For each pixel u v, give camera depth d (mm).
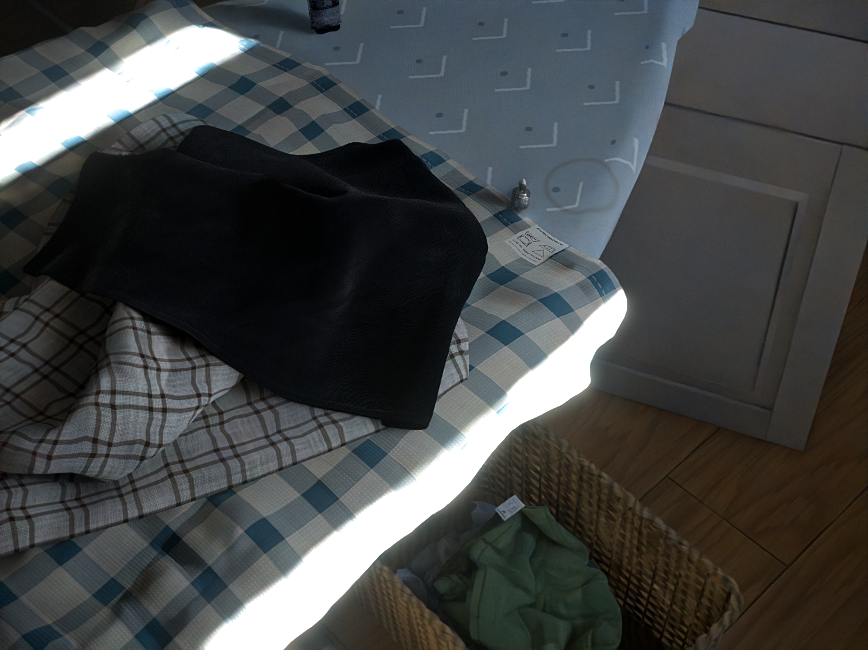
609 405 1762
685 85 1361
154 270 672
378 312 672
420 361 644
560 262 712
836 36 1250
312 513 606
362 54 856
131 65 852
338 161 775
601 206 753
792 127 1343
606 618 1437
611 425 1739
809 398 1617
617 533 1475
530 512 1480
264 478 622
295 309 657
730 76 1330
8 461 602
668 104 1388
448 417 645
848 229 1405
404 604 1398
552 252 718
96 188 724
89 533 602
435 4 892
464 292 669
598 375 1754
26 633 565
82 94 833
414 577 1516
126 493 613
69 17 2423
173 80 835
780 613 1543
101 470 606
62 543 602
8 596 583
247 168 722
